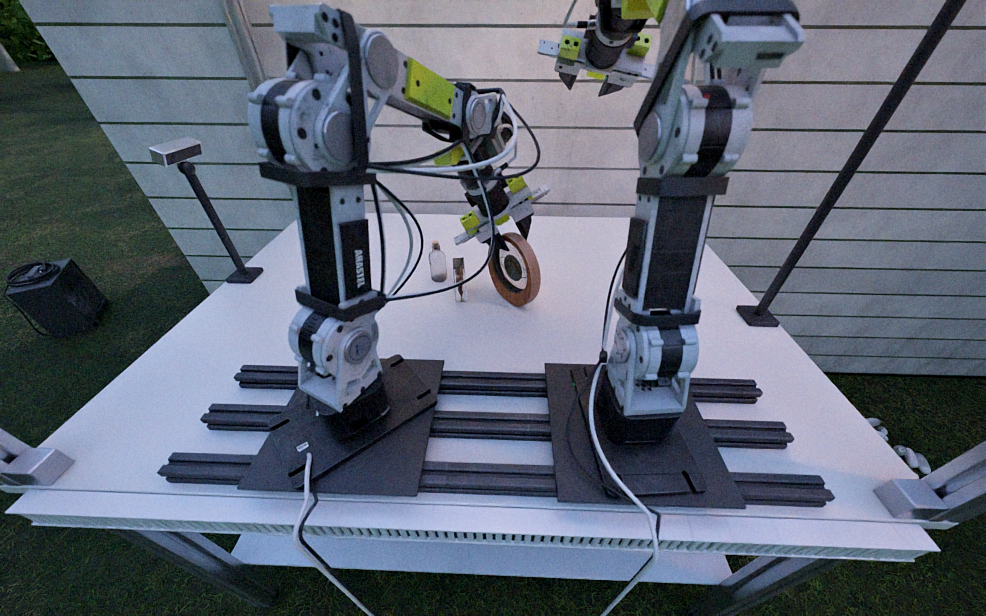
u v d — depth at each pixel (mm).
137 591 1008
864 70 913
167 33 910
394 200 413
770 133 1014
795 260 648
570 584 1024
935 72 911
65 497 461
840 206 1144
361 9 867
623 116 998
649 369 389
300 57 328
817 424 547
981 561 1071
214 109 1020
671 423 437
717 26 251
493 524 437
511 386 567
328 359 393
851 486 472
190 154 693
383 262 403
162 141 1082
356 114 313
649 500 423
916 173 1072
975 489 396
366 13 872
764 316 734
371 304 408
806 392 595
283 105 281
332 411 432
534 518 443
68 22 902
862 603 992
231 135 1064
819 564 582
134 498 460
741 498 425
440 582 1026
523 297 733
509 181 636
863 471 489
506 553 879
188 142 687
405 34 896
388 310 765
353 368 423
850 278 1318
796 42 251
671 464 448
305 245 384
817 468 492
